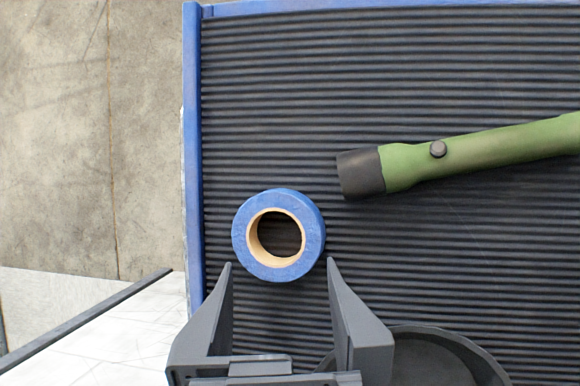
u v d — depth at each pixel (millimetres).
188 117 320
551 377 291
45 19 1474
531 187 279
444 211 295
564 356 287
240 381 188
